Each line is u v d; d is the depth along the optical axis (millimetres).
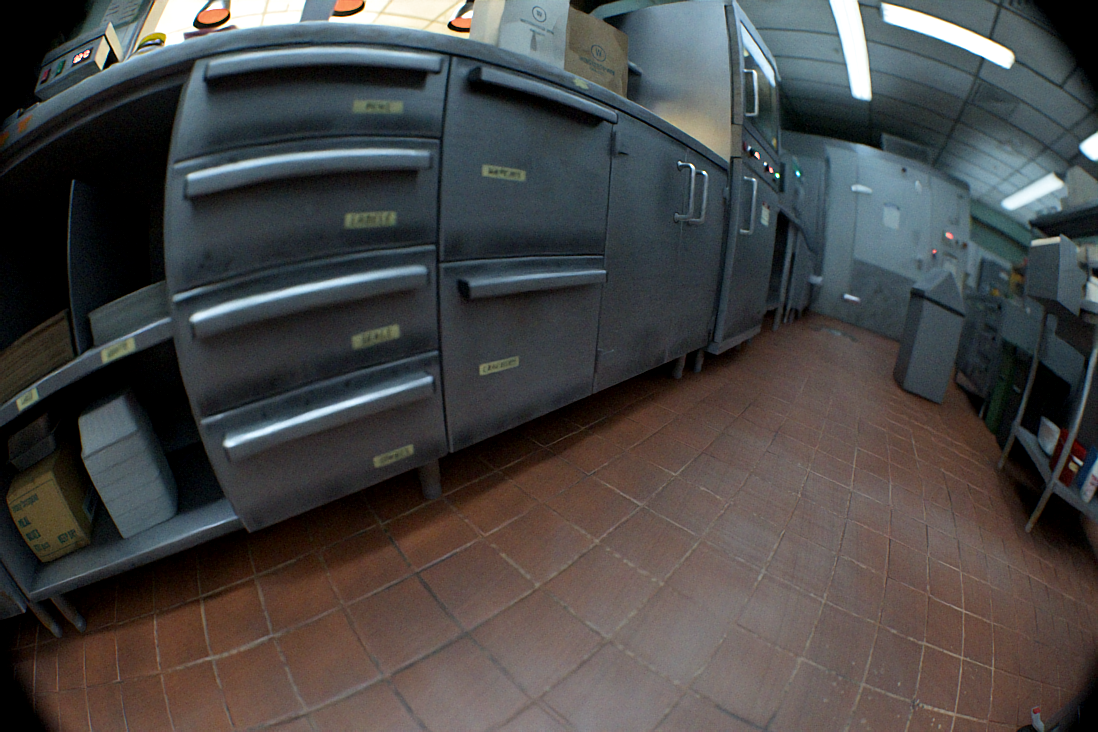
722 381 1511
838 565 589
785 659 418
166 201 211
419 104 401
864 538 645
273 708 265
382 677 390
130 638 177
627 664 455
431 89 400
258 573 491
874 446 1036
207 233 267
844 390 1528
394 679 391
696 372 1584
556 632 511
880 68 1392
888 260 2935
